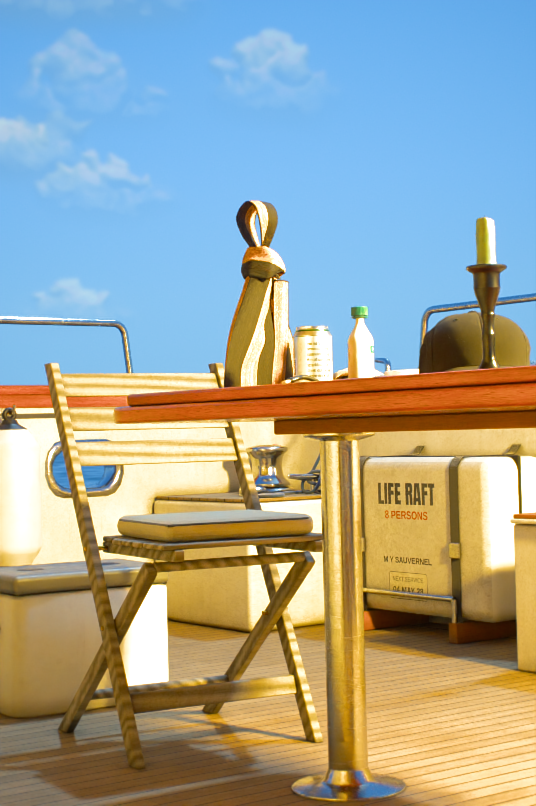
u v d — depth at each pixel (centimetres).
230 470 582.2
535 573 411.7
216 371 365.7
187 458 350.2
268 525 313.1
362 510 512.1
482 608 466.6
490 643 472.7
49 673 369.3
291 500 523.9
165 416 265.8
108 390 349.6
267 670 430.6
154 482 561.3
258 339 267.3
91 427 342.6
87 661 374.9
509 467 469.6
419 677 411.3
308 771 300.7
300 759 311.9
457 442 516.4
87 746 330.9
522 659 416.1
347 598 282.6
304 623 524.0
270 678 331.9
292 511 521.9
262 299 269.4
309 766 305.2
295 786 285.2
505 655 446.9
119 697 313.3
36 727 354.4
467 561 471.7
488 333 216.8
